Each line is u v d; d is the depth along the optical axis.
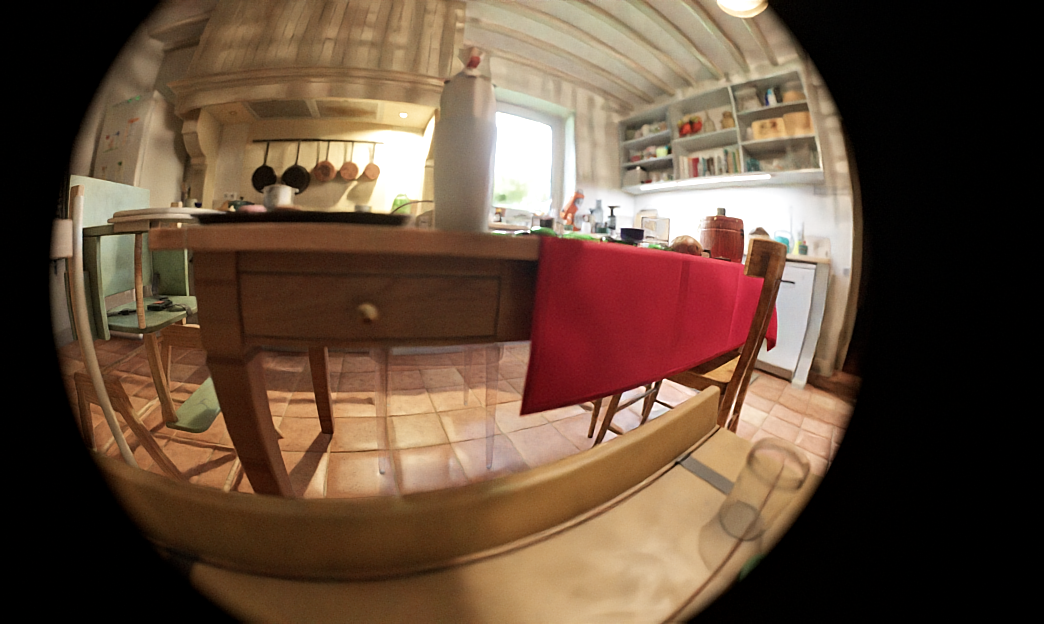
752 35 0.936
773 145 1.257
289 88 1.384
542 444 0.946
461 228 0.377
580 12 1.566
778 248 0.406
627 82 2.442
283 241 0.261
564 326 0.368
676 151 2.231
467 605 0.124
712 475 0.222
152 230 0.204
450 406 1.216
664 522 0.180
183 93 1.081
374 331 0.346
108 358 0.807
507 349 1.997
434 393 1.327
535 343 0.360
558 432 1.018
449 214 0.376
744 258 1.459
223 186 1.793
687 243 0.591
